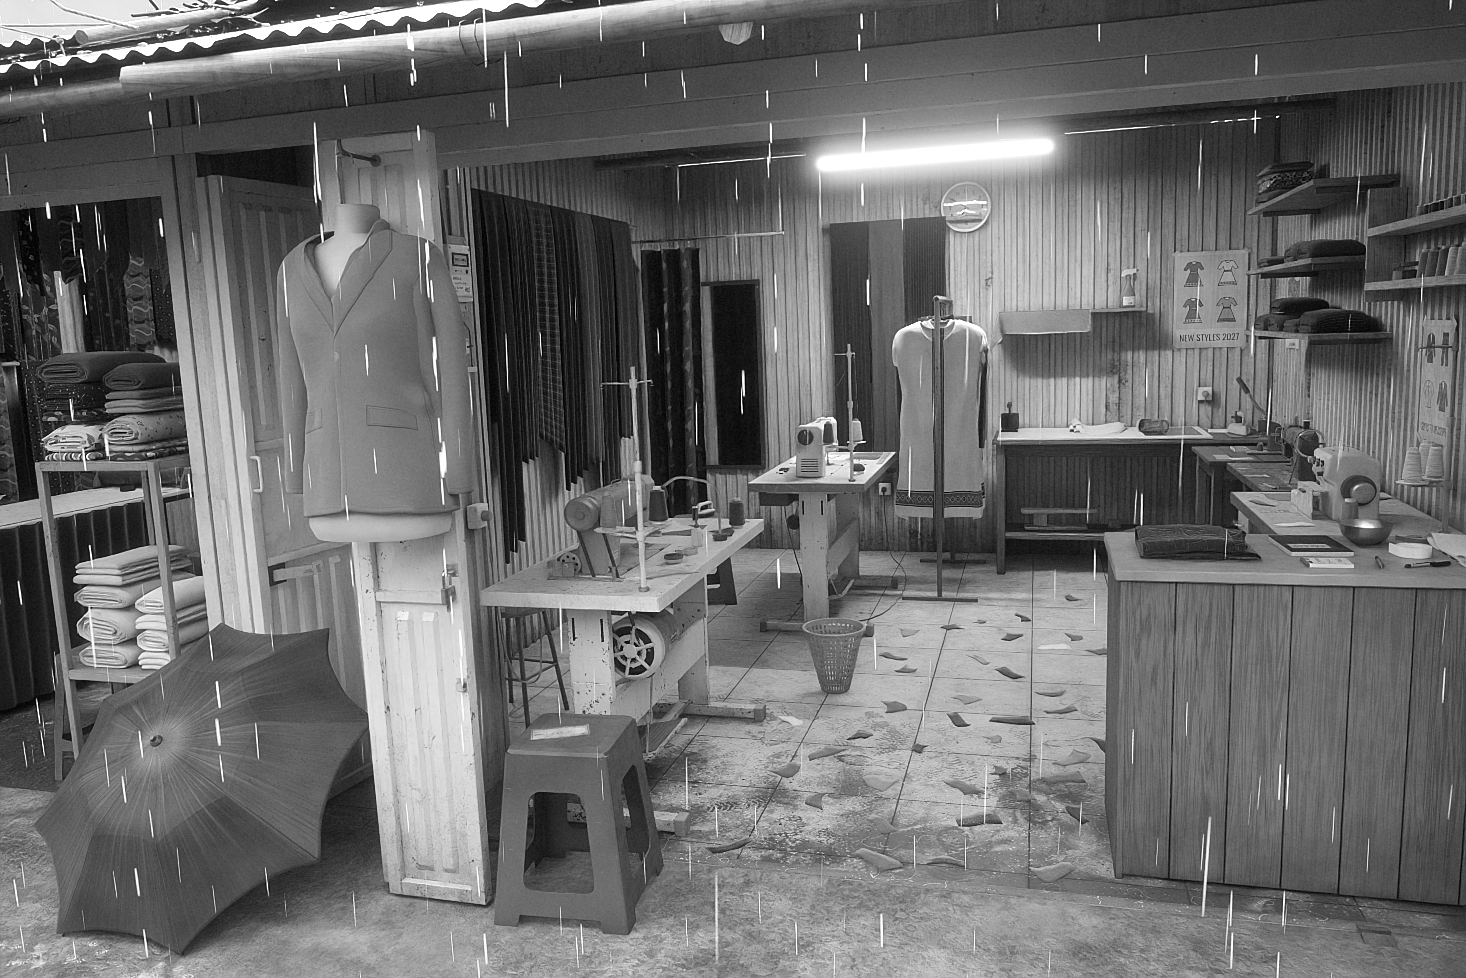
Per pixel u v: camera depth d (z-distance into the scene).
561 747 2.710
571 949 2.622
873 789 3.456
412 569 2.738
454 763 2.797
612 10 1.937
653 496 3.149
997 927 2.643
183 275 3.203
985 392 5.733
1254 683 2.677
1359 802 2.648
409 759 2.822
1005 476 6.646
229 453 3.192
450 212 3.291
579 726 2.848
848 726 4.005
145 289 6.218
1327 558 2.702
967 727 3.948
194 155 3.131
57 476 5.525
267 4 2.969
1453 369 3.286
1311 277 5.348
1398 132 4.054
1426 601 2.540
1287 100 5.853
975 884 2.844
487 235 4.539
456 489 2.524
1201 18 2.359
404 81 2.913
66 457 3.292
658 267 6.434
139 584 3.433
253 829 2.726
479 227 4.473
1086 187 6.363
